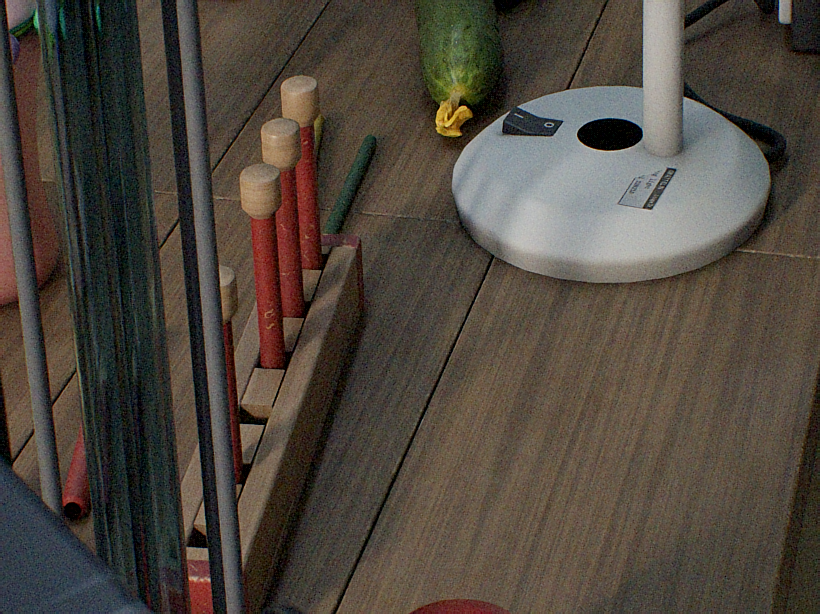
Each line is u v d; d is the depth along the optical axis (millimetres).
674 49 1157
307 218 1084
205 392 712
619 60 1357
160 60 1391
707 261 1150
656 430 1030
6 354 1114
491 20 1320
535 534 970
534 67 1355
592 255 1135
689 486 993
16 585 279
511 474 1008
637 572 944
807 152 1247
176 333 1122
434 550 964
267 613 257
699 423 1033
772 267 1146
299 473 998
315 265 1095
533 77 1343
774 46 1362
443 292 1142
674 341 1092
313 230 1088
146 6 1460
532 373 1075
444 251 1176
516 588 940
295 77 1066
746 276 1140
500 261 1165
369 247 1184
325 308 1063
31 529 288
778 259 1152
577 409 1048
